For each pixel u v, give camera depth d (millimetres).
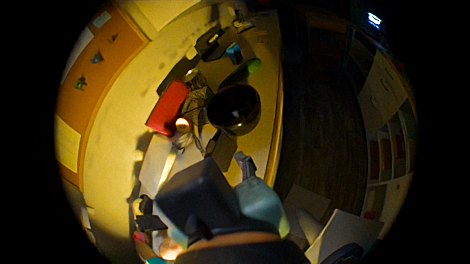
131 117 315
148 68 340
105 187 181
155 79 386
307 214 562
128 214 244
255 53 430
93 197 106
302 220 524
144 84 343
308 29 672
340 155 818
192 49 534
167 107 334
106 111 209
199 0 189
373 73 407
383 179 277
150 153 345
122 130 282
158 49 351
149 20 230
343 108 975
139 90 328
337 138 897
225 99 290
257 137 264
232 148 243
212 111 269
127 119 299
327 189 747
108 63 161
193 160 299
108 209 157
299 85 1338
